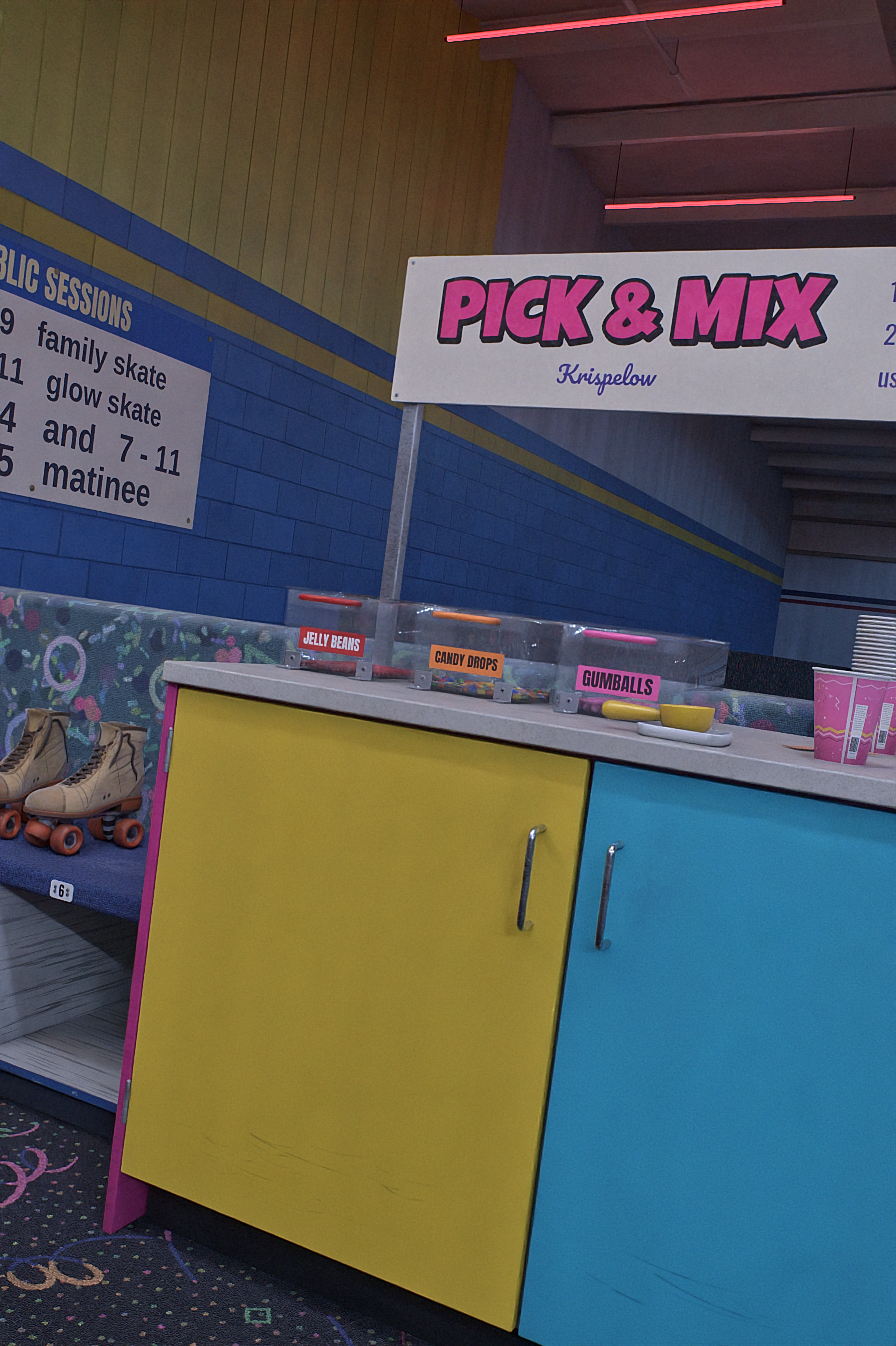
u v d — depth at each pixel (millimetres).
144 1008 1708
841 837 1294
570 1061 1424
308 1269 1648
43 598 2611
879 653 1620
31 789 2298
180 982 1681
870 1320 1271
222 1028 1647
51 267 4946
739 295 1860
